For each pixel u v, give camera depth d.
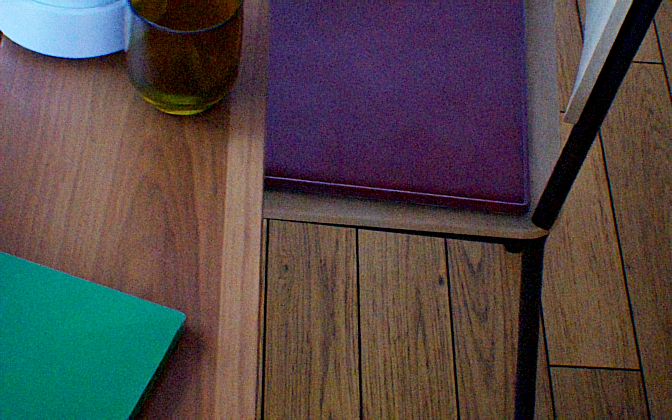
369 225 1.480
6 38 1.160
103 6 1.122
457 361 1.950
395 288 2.021
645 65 2.368
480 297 2.024
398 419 1.882
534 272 1.528
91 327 0.970
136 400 0.936
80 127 1.104
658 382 1.957
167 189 1.071
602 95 1.368
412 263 2.053
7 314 0.970
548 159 1.551
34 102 1.117
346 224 1.481
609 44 1.315
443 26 1.649
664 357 1.985
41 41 1.133
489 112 1.566
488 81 1.598
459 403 1.906
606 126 2.268
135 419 0.941
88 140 1.096
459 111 1.561
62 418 0.922
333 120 1.537
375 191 1.480
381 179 1.490
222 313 1.002
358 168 1.497
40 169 1.073
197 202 1.066
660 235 2.130
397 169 1.500
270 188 1.488
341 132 1.526
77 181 1.068
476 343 1.972
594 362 1.969
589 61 1.329
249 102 1.137
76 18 1.118
